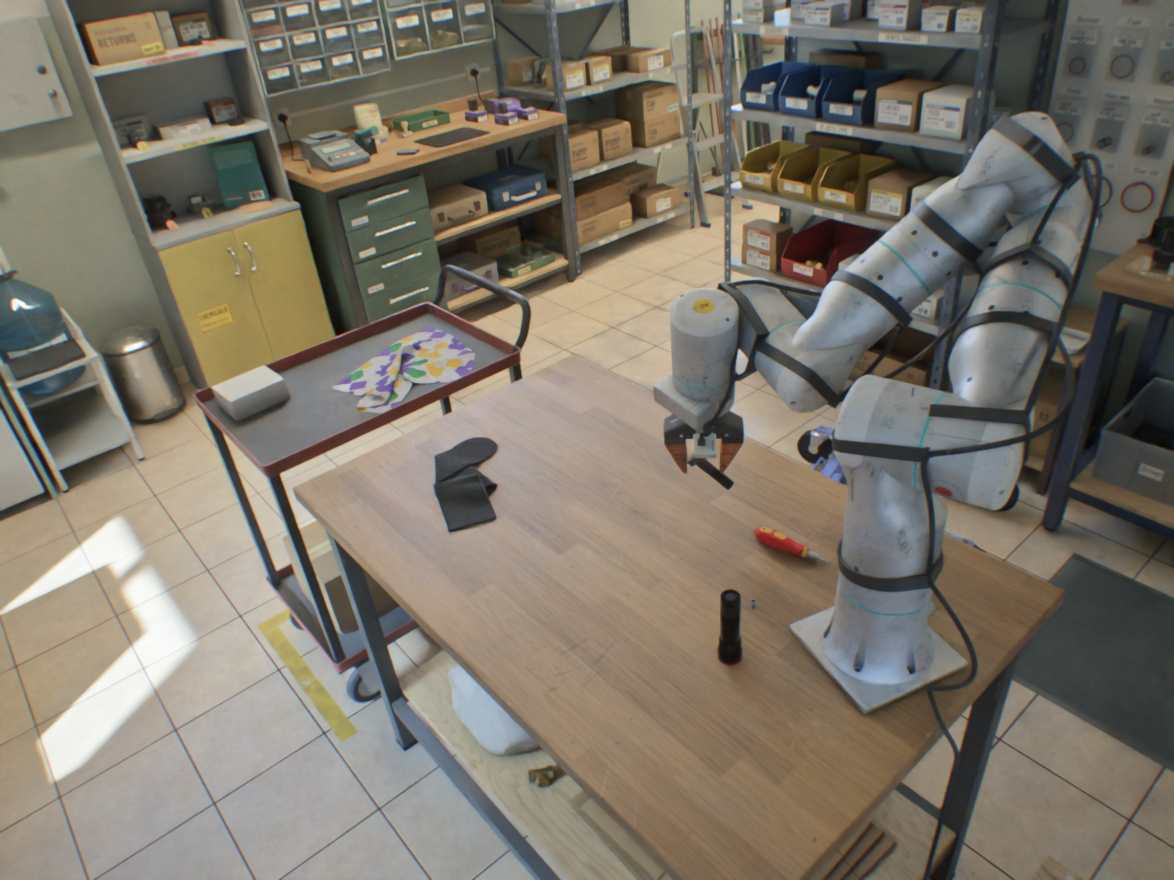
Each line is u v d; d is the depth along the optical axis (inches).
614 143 176.99
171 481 128.45
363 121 154.08
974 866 68.61
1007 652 46.89
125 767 84.48
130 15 124.39
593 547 57.69
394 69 160.15
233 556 111.73
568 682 48.02
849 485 41.55
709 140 197.95
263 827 77.54
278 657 95.60
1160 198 95.38
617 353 150.47
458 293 164.42
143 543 115.87
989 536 101.82
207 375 143.56
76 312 139.91
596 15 185.28
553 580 55.27
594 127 175.83
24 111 122.51
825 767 41.95
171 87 135.71
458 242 181.43
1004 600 50.17
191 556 112.50
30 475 123.71
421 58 162.83
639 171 196.60
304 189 147.46
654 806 41.03
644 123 180.12
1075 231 41.71
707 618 51.21
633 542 57.75
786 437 123.56
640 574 55.01
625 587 54.12
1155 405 102.80
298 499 66.84
